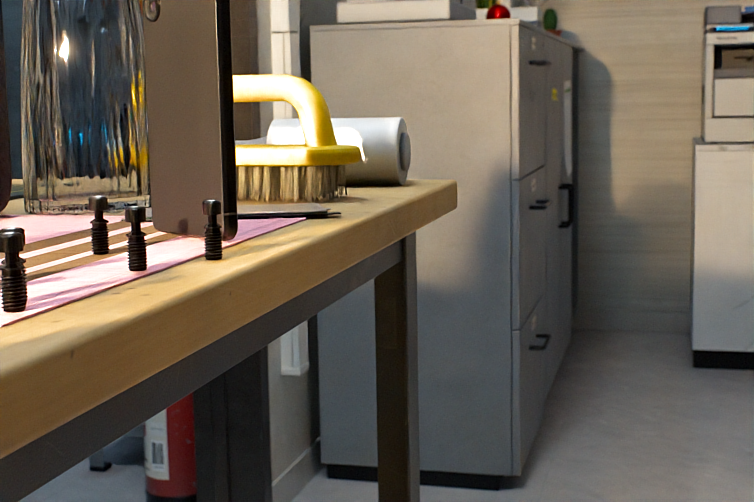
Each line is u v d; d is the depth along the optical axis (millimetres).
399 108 2387
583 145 4022
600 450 2714
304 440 2516
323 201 735
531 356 2590
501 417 2416
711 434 2823
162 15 546
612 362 3589
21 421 299
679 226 3973
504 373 2402
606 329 4075
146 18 557
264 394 2229
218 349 516
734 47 3587
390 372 912
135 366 362
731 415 2984
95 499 2446
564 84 3258
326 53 2413
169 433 2345
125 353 355
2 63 646
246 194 750
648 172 3976
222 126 519
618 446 2742
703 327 3421
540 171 2714
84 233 575
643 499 2384
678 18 3885
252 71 2141
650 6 3904
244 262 471
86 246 524
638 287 4036
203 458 2262
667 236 3988
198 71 527
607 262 4053
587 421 2954
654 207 3986
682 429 2869
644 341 3879
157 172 563
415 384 899
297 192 738
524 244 2439
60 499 2450
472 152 2359
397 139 832
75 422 393
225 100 518
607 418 2978
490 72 2329
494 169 2352
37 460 370
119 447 2808
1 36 645
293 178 730
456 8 2459
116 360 350
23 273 365
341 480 2537
